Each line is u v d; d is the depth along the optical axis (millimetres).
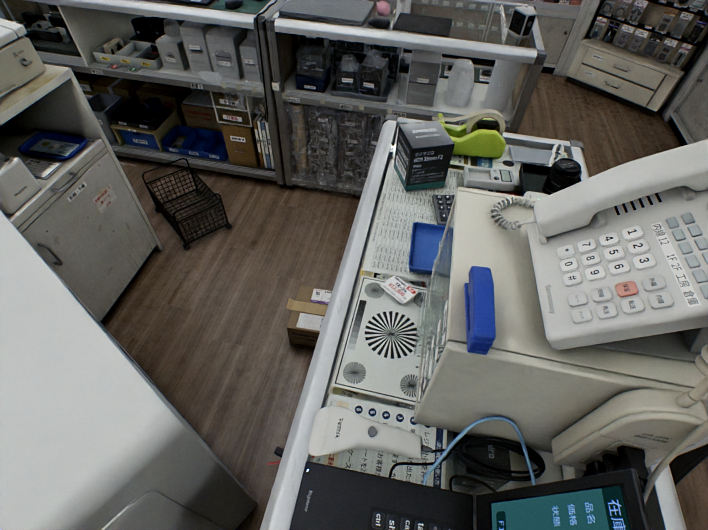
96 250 1604
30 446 628
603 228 456
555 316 426
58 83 1308
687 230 398
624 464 447
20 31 1215
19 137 1574
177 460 723
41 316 777
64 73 1323
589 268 432
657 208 431
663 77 2893
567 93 3307
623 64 3031
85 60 2004
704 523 1359
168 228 2148
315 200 2337
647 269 398
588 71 3230
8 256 869
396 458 607
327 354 702
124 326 1757
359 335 741
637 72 2992
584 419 484
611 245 437
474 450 808
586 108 3158
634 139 2893
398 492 556
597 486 394
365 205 956
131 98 2543
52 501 582
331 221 2230
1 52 1165
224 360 1673
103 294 1688
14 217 1247
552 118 3039
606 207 441
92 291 1623
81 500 594
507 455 804
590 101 3234
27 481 597
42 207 1335
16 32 1205
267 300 1874
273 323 1796
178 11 1728
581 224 463
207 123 2555
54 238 1400
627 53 3036
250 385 1608
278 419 1526
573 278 436
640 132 2958
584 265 440
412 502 549
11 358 720
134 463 636
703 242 380
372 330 749
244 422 1514
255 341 1735
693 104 2819
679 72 2855
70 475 604
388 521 532
